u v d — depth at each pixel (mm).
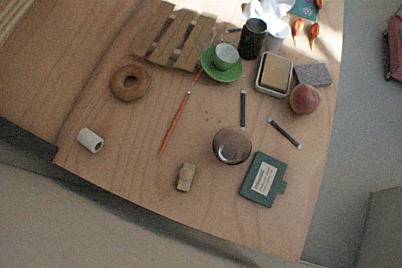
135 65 597
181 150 566
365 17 1989
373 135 1580
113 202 803
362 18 1979
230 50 605
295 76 634
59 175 684
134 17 694
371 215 1335
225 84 627
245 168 559
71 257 186
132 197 526
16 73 371
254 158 550
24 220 208
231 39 677
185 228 995
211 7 717
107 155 554
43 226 223
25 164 516
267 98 619
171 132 579
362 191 1443
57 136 618
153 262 292
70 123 576
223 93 618
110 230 367
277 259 1014
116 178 538
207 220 518
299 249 501
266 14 685
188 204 527
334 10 752
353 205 1412
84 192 688
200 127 586
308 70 632
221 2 727
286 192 544
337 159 1510
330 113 615
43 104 475
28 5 137
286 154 573
